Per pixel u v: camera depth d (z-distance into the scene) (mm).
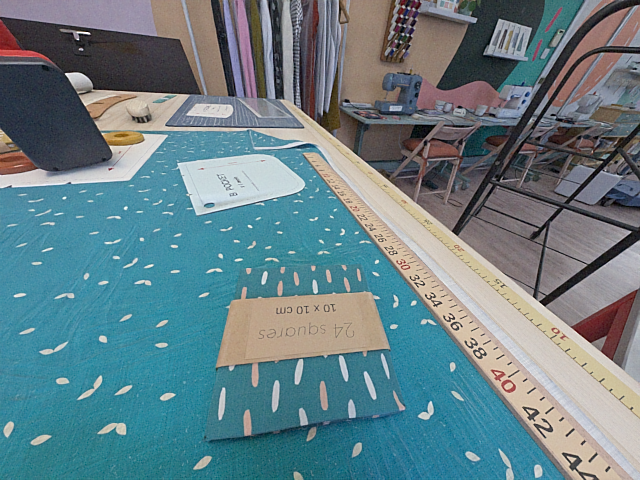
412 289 179
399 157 2687
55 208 219
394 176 2245
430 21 1860
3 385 109
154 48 1199
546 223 1738
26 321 133
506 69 2415
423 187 2506
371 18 1668
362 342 128
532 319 169
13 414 101
